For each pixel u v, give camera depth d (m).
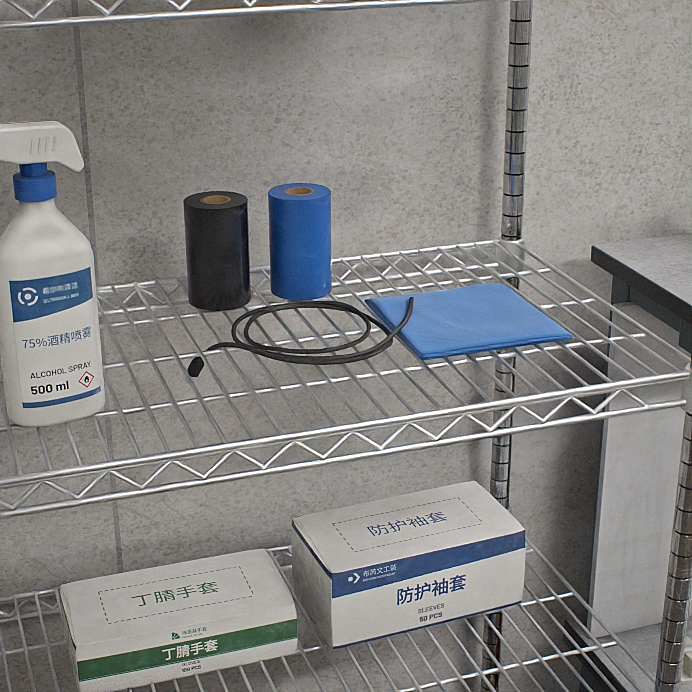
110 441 1.554
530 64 1.555
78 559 1.598
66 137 1.043
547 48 1.555
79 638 1.344
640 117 1.632
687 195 1.698
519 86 1.494
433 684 1.384
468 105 1.548
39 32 1.356
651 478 1.712
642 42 1.594
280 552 1.630
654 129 1.645
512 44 1.479
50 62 1.371
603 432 1.670
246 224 1.345
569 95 1.587
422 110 1.531
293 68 1.461
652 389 1.659
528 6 1.461
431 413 1.133
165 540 1.629
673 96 1.636
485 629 1.787
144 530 1.614
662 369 1.652
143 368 1.534
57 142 1.041
